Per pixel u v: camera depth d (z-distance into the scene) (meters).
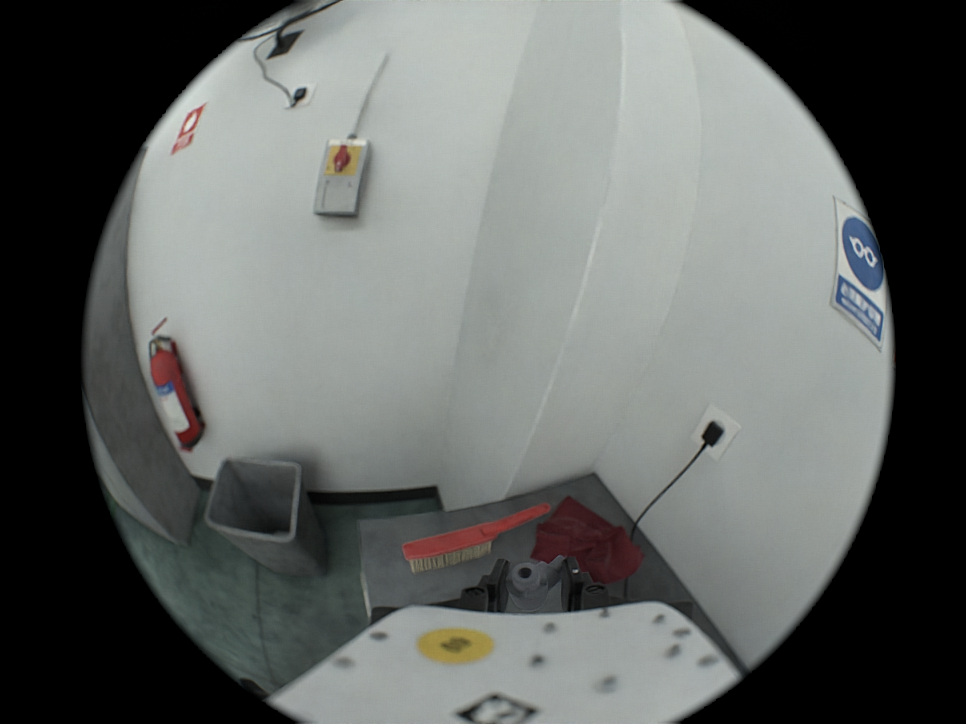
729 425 0.315
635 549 0.371
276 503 0.715
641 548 0.406
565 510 0.503
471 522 0.447
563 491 0.557
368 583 0.280
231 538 0.384
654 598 0.282
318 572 0.645
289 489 0.716
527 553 0.398
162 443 0.407
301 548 0.524
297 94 0.262
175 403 0.388
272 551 0.476
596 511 0.507
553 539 0.406
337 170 0.415
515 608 0.291
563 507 0.510
